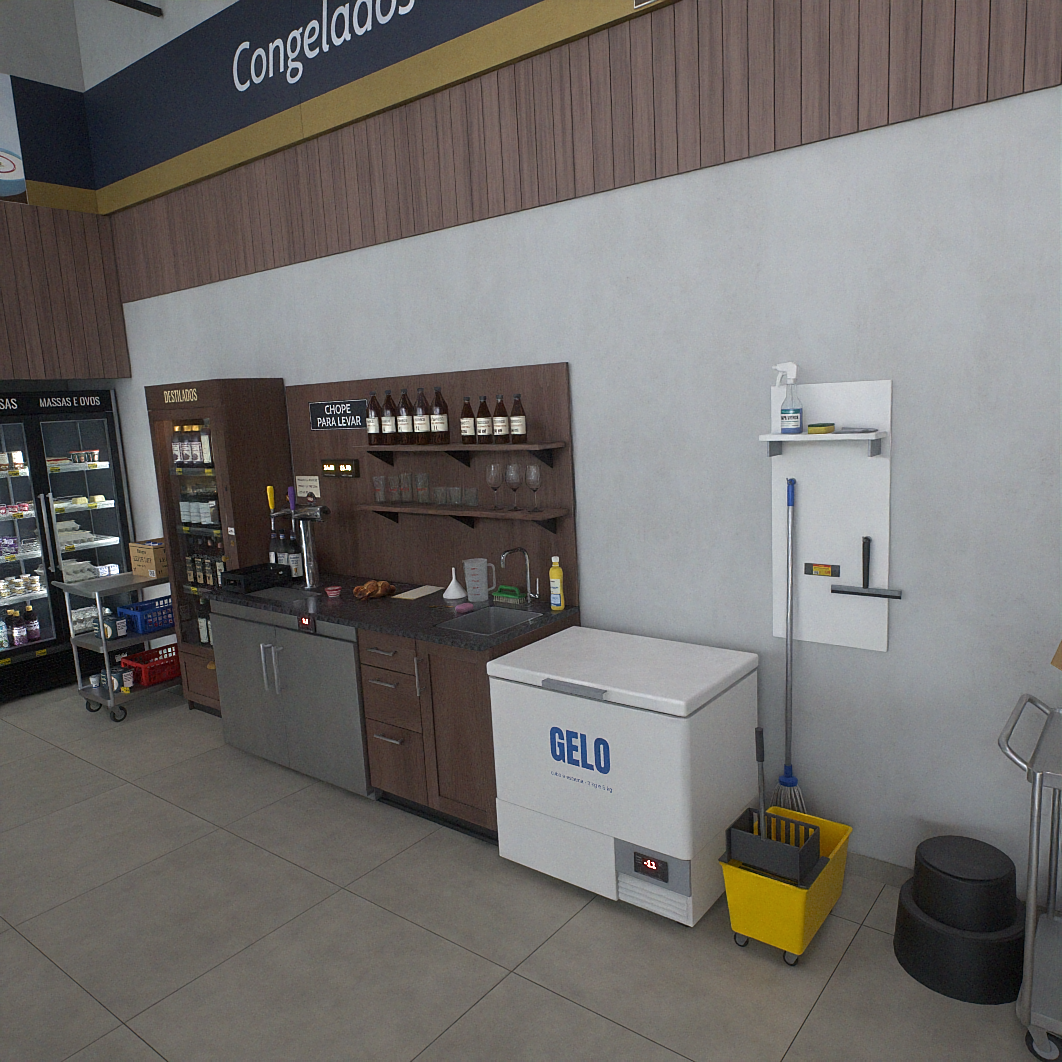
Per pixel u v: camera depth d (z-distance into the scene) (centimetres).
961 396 267.0
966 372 265.0
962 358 265.1
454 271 389.5
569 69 333.2
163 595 611.9
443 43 365.3
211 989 270.9
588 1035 242.9
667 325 326.7
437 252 394.1
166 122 504.6
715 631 335.4
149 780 430.5
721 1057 232.3
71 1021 259.8
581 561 371.1
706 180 307.5
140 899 324.0
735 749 299.7
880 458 283.9
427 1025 250.1
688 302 319.7
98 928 306.8
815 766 318.2
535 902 308.4
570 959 276.1
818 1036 237.9
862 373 284.5
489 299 379.4
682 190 313.9
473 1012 254.5
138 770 443.5
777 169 291.1
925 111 258.8
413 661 355.2
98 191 565.9
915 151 263.8
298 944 291.4
